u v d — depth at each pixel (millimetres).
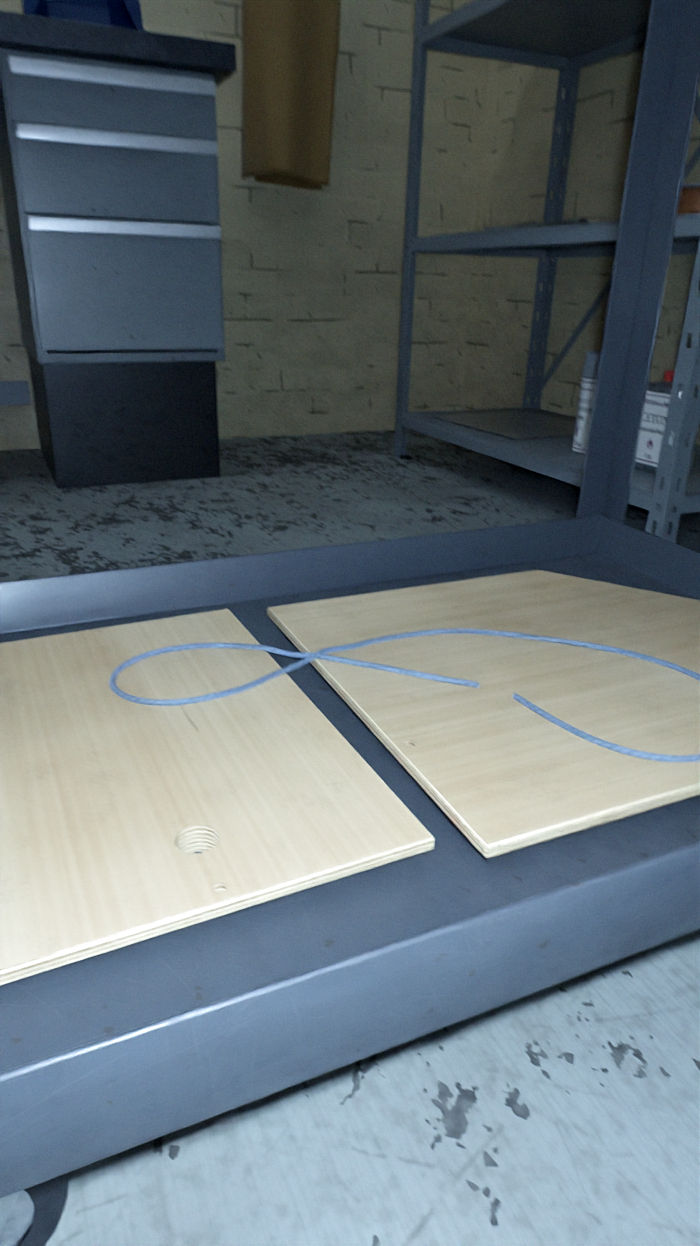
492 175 2352
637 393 874
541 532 921
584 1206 408
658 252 821
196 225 1602
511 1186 416
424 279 2464
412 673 609
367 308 2425
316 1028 320
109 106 1495
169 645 654
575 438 1661
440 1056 486
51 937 361
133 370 1746
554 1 1588
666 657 654
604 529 947
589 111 1965
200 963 372
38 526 1506
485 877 431
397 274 2423
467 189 2411
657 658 641
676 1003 526
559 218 2108
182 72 1535
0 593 698
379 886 422
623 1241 393
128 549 1389
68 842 422
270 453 2205
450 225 2433
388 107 2230
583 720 555
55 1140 285
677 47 765
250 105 2023
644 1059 487
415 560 864
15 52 1421
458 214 2430
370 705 568
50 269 1557
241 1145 433
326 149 2081
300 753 508
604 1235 395
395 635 672
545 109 2106
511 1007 520
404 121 2262
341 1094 461
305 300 2340
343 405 2513
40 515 1576
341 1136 438
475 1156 430
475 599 767
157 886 393
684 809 491
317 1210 403
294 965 372
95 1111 288
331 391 2479
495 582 812
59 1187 359
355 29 2122
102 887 392
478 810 456
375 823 443
